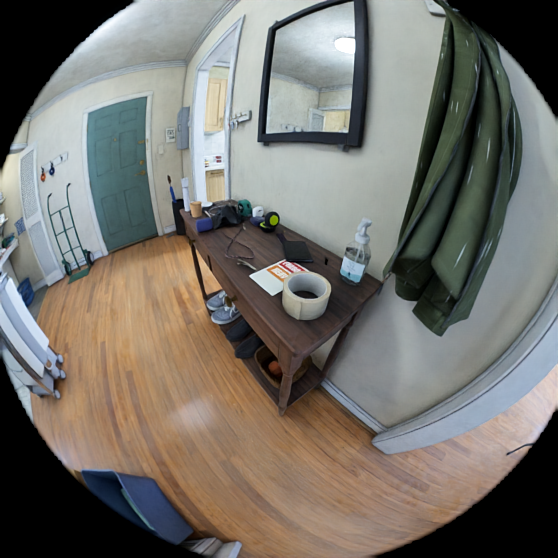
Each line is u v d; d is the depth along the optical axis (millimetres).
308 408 810
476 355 279
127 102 1050
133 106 1146
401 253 253
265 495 370
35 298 719
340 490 389
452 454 363
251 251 551
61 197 946
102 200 1480
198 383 854
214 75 1553
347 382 748
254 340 892
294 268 491
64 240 1178
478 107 97
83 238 1428
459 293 191
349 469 493
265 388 739
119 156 1392
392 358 518
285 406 643
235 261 501
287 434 679
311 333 327
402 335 471
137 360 856
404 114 278
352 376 708
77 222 1282
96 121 880
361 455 554
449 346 349
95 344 808
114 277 1467
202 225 629
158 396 712
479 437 350
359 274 423
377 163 387
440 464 344
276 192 728
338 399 827
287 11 250
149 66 887
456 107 119
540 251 118
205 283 1590
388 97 282
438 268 208
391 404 557
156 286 1470
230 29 480
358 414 727
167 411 657
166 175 1985
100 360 730
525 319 158
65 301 975
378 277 494
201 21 458
